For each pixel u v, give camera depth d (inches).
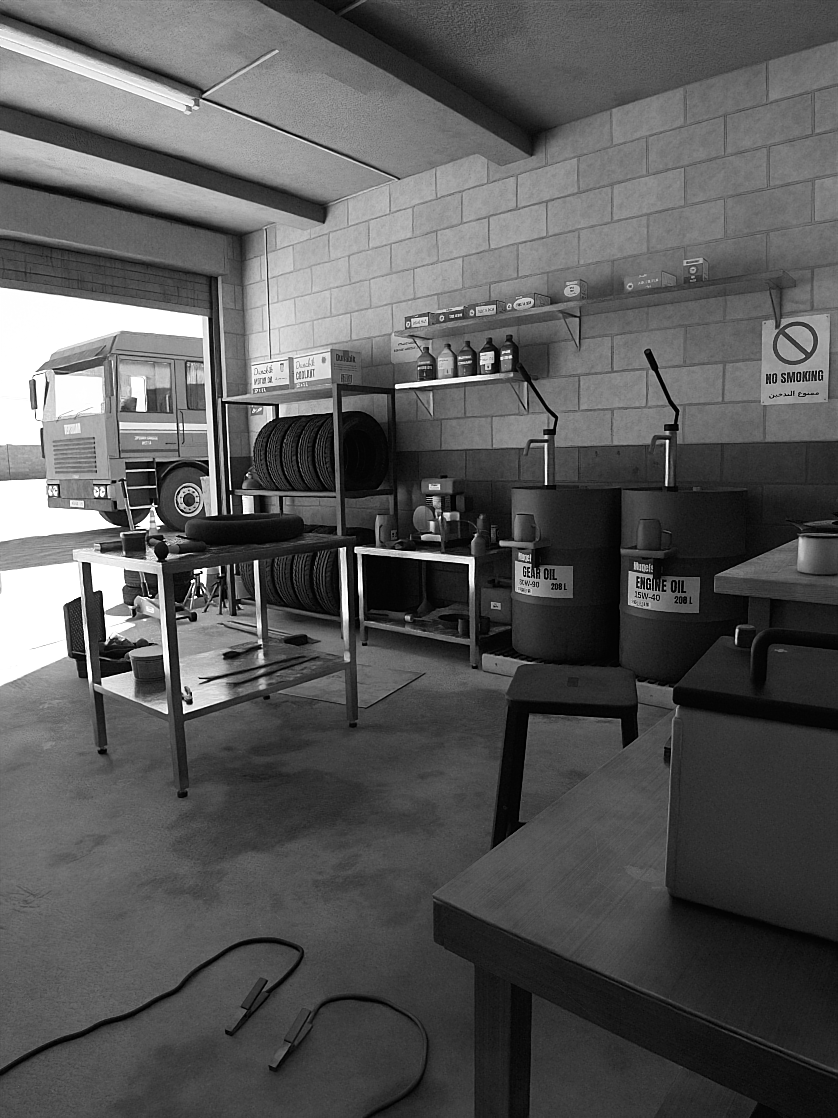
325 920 69.47
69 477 465.60
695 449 142.78
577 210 152.58
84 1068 51.14
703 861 20.74
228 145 158.92
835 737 18.37
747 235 131.32
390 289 188.89
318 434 181.29
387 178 181.72
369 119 148.65
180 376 460.46
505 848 24.75
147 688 106.29
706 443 141.23
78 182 175.63
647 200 142.59
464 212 171.16
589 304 142.50
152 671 109.68
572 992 19.14
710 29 115.50
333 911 70.91
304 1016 54.79
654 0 107.86
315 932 67.63
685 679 21.18
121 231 191.77
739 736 19.76
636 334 147.72
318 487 184.83
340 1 107.73
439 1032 54.90
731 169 131.50
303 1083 50.15
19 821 89.29
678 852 21.14
